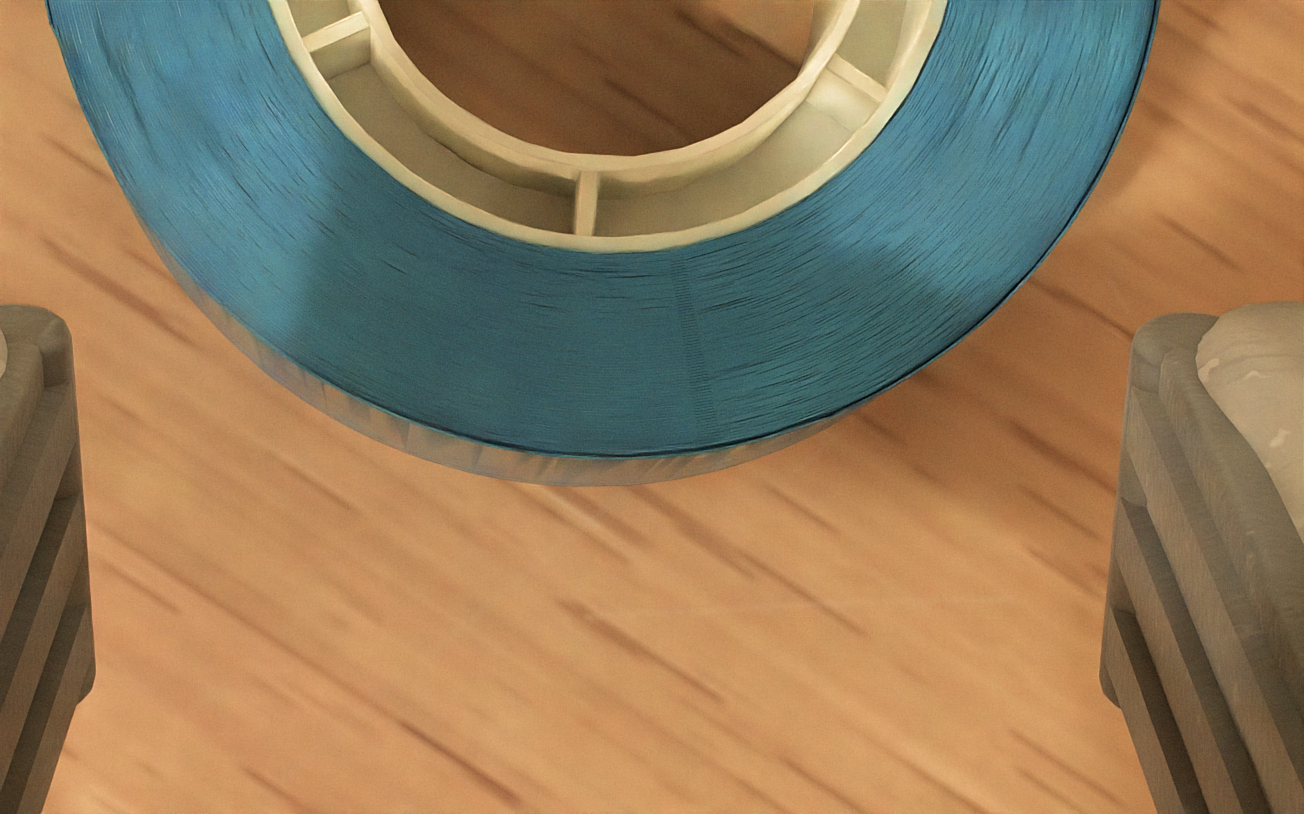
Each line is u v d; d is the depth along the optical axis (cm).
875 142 16.0
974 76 16.0
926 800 17.6
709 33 17.9
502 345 15.7
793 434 16.2
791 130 16.9
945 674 17.7
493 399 15.7
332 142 15.7
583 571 17.6
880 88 16.1
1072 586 17.8
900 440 17.8
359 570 17.5
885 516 17.7
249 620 17.4
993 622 17.7
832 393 15.8
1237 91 18.1
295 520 17.5
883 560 17.7
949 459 17.8
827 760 17.6
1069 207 16.0
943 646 17.7
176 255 15.6
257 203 15.7
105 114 15.6
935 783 17.6
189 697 17.3
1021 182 16.0
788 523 17.7
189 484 17.4
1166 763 10.4
